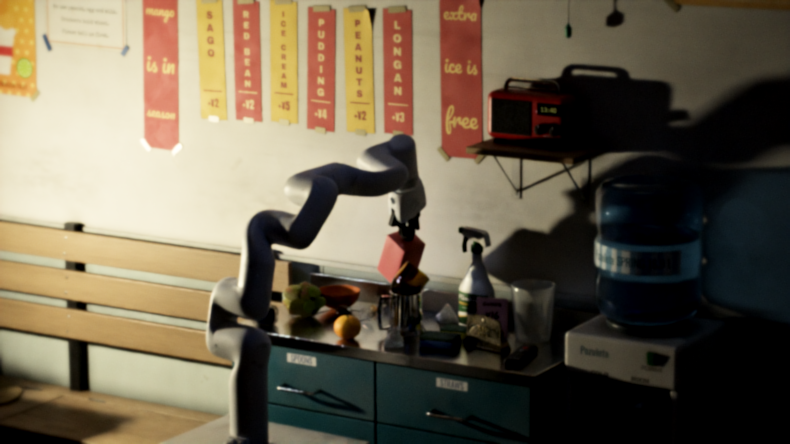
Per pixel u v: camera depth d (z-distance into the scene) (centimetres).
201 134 652.4
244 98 642.0
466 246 601.8
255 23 635.2
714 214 574.2
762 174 565.4
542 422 569.3
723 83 566.1
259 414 558.1
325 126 629.7
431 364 575.0
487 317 580.9
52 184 684.7
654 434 571.8
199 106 650.8
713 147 570.8
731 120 566.9
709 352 567.8
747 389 578.5
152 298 665.9
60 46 672.9
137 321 670.5
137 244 664.9
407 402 581.4
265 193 644.7
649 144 579.8
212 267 652.3
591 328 568.8
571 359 566.5
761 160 564.8
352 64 621.2
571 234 596.5
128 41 659.5
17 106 685.9
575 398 571.0
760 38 558.8
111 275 679.2
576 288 598.8
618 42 578.8
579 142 590.1
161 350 667.9
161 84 656.1
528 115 584.6
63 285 682.6
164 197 663.7
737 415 581.3
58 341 695.0
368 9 615.4
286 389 595.5
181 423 658.8
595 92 584.9
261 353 554.3
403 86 614.2
